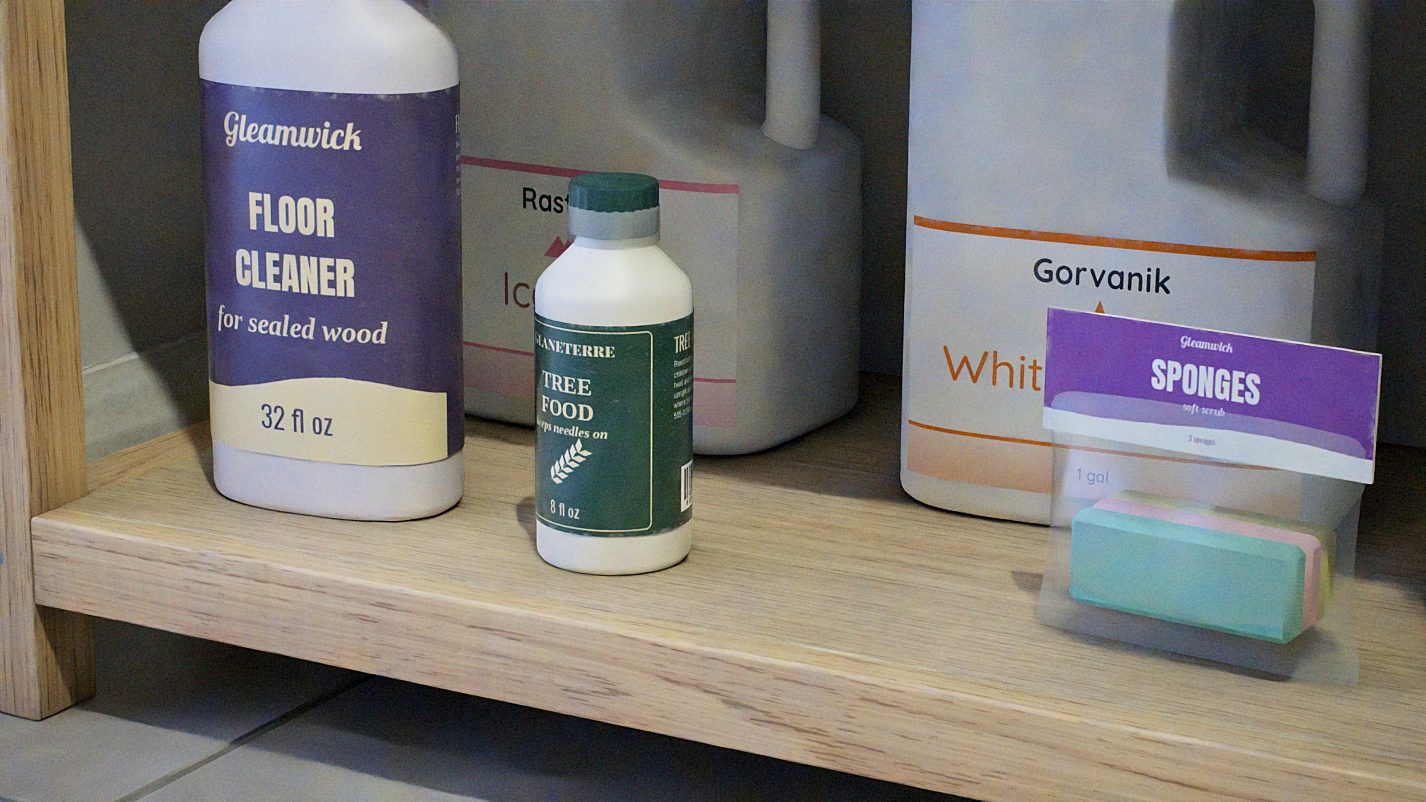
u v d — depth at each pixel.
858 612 1.091
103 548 1.182
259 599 1.148
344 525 1.190
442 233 1.174
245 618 1.154
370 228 1.161
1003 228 1.170
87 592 1.191
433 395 1.186
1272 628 1.009
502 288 1.322
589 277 1.107
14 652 1.218
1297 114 1.318
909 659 1.041
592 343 1.105
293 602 1.140
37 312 1.186
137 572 1.176
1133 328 1.032
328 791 1.152
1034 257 1.167
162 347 1.409
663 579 1.126
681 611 1.090
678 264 1.271
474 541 1.171
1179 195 1.138
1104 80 1.139
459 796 1.148
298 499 1.200
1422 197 1.299
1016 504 1.195
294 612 1.141
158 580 1.171
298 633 1.142
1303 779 0.953
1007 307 1.177
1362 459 0.994
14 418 1.189
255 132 1.167
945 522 1.202
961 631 1.071
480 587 1.115
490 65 1.300
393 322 1.171
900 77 1.408
